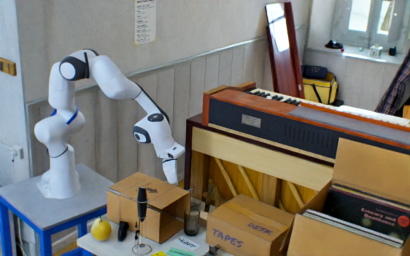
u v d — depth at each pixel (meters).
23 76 2.762
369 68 5.349
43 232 2.218
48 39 2.852
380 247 1.592
